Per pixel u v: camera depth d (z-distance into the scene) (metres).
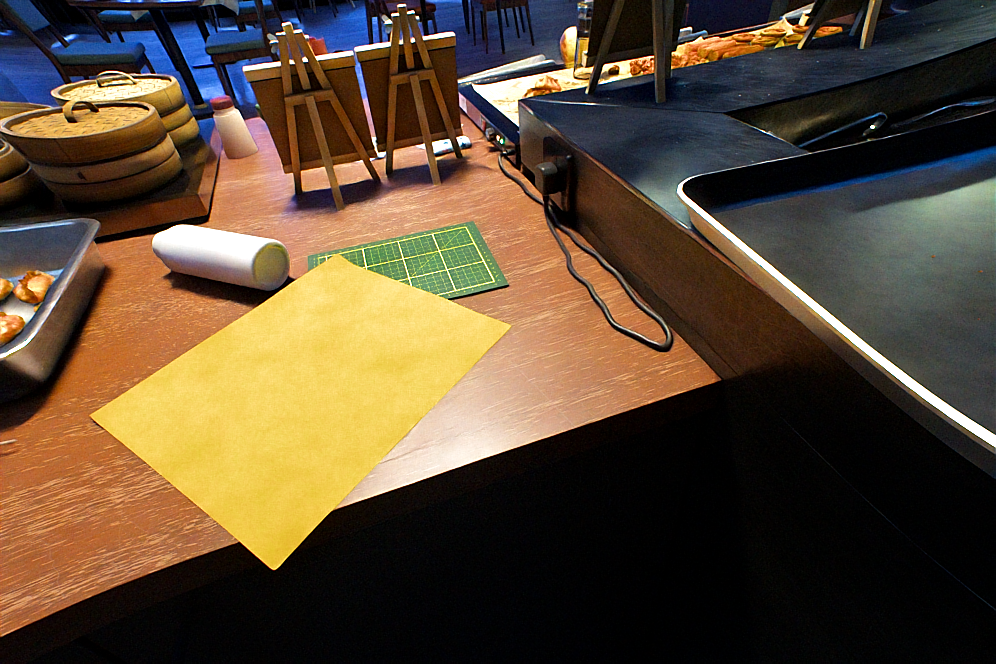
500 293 0.644
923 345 0.355
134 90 0.953
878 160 0.533
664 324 0.565
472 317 0.611
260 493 0.451
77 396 0.565
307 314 0.637
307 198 0.898
